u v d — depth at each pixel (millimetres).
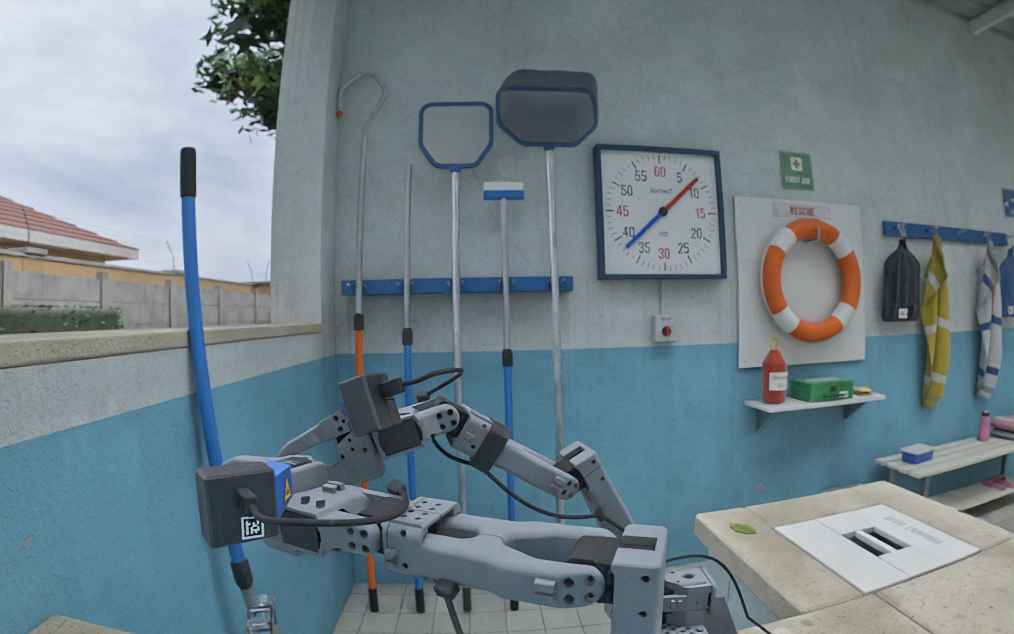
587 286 2157
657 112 2181
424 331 2107
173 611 747
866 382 2272
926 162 2310
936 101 2323
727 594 794
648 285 2178
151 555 719
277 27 7252
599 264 2112
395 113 2093
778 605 594
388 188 2093
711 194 2146
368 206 2087
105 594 575
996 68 2383
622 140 2168
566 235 2150
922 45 2320
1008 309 2293
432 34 2103
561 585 225
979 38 2373
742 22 2217
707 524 858
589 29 2157
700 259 2142
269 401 1347
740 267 2192
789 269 2212
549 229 2025
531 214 2139
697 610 474
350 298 2083
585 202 2156
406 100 2096
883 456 2287
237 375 1153
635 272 2120
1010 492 2041
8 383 452
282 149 1861
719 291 2203
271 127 9174
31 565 441
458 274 1978
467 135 2021
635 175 2119
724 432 2209
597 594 226
